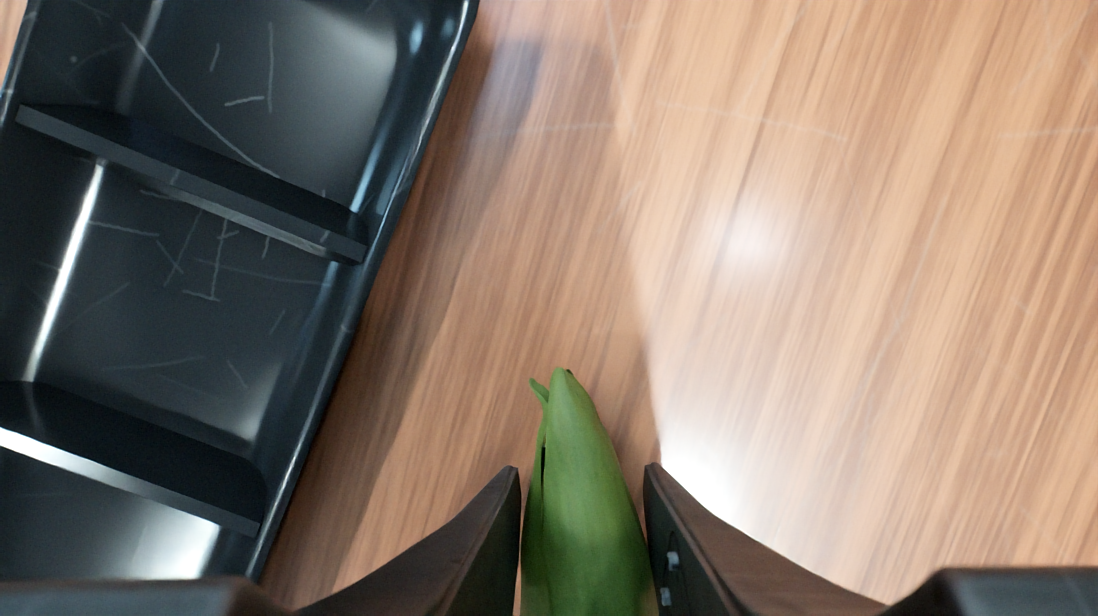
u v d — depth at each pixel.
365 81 0.139
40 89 0.126
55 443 0.133
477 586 0.096
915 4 0.144
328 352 0.132
